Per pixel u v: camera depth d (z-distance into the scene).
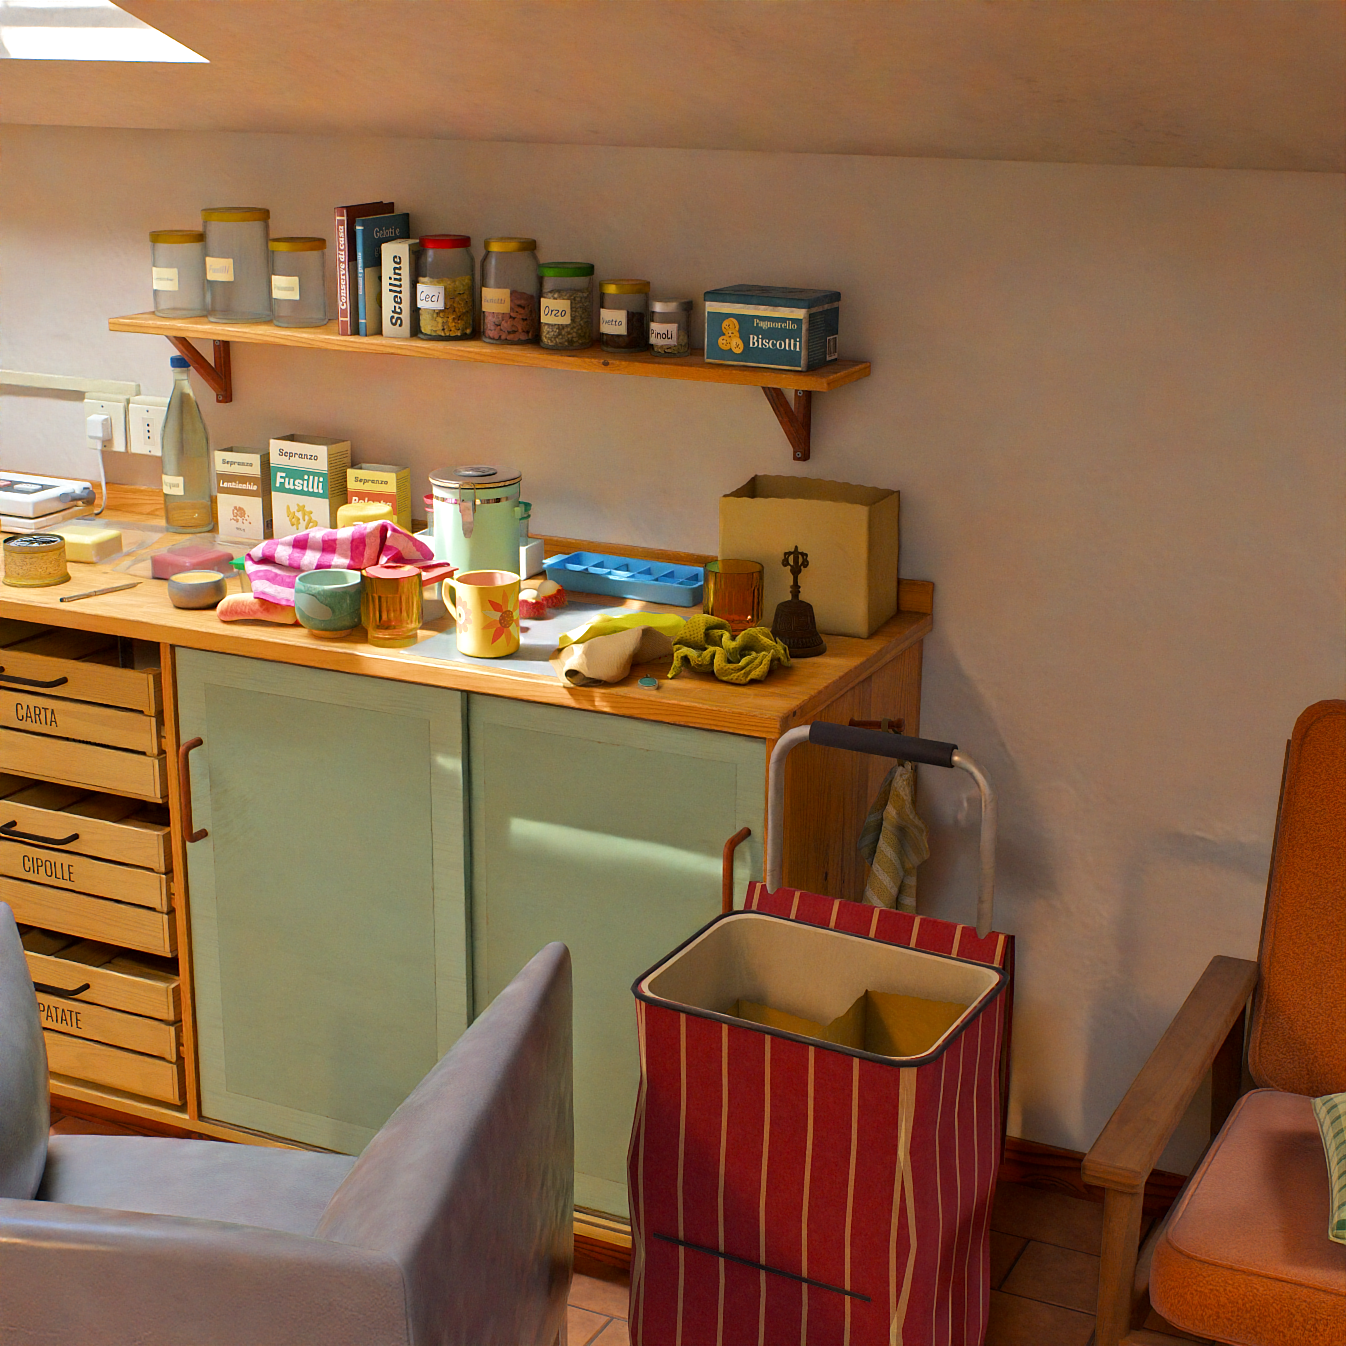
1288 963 2.807
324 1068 3.222
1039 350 3.032
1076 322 2.999
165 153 3.582
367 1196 1.955
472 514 3.133
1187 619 3.037
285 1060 3.251
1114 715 3.118
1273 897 2.825
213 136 3.533
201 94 3.324
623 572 3.297
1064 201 2.964
